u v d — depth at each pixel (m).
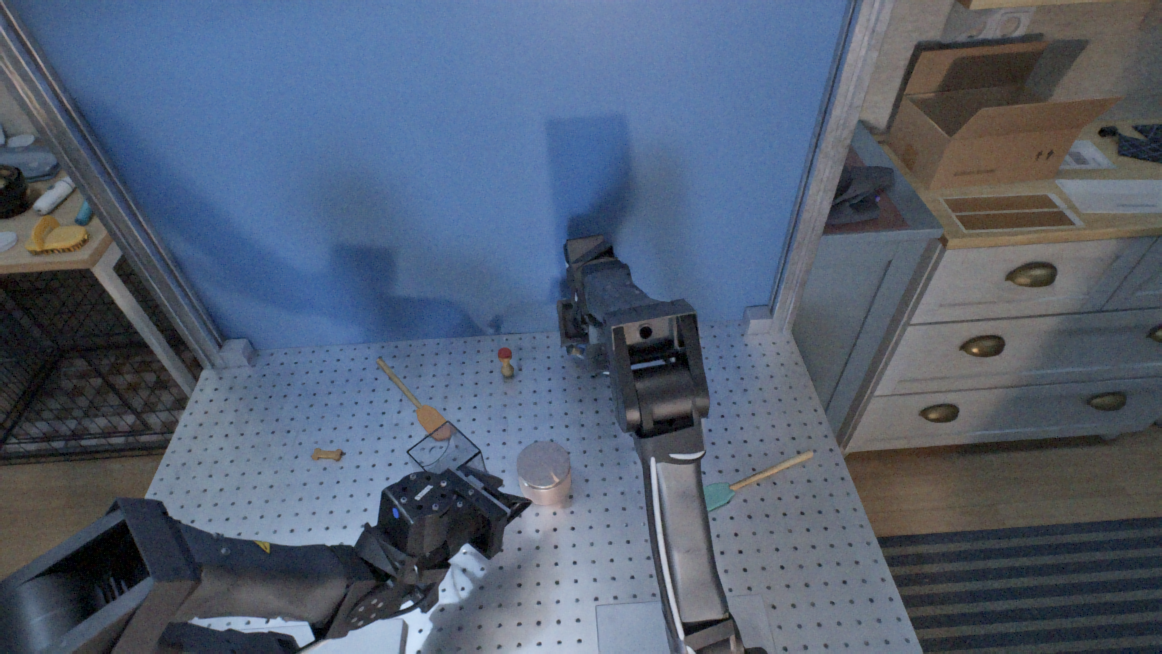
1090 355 1.481
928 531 1.644
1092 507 1.675
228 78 0.792
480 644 0.784
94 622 0.407
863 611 0.796
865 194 1.186
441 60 0.790
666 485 0.620
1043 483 1.728
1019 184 1.299
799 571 0.834
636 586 0.827
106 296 2.082
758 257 1.052
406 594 0.672
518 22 0.762
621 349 0.613
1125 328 1.418
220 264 1.002
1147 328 1.422
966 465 1.775
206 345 1.075
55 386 2.067
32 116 0.773
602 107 0.846
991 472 1.757
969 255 1.219
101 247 1.345
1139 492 1.700
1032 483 1.729
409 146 0.872
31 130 1.661
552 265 1.040
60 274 2.006
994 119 1.156
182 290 1.017
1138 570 1.552
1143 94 1.426
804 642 0.773
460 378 1.085
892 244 1.178
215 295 1.048
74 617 0.419
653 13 0.763
